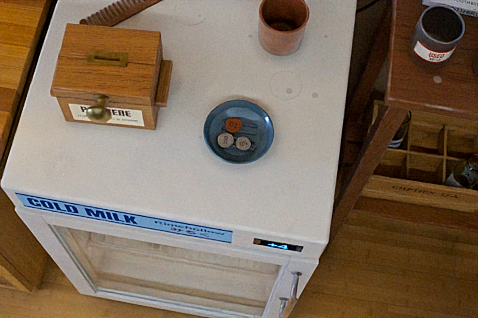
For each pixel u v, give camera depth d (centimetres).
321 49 108.9
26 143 102.1
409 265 184.6
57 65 95.0
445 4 108.5
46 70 106.6
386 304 180.7
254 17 110.8
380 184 145.6
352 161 156.2
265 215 98.8
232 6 111.5
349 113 162.2
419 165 154.7
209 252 110.6
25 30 120.7
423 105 103.8
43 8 122.7
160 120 103.9
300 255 104.9
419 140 156.9
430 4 109.4
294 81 106.7
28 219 111.7
